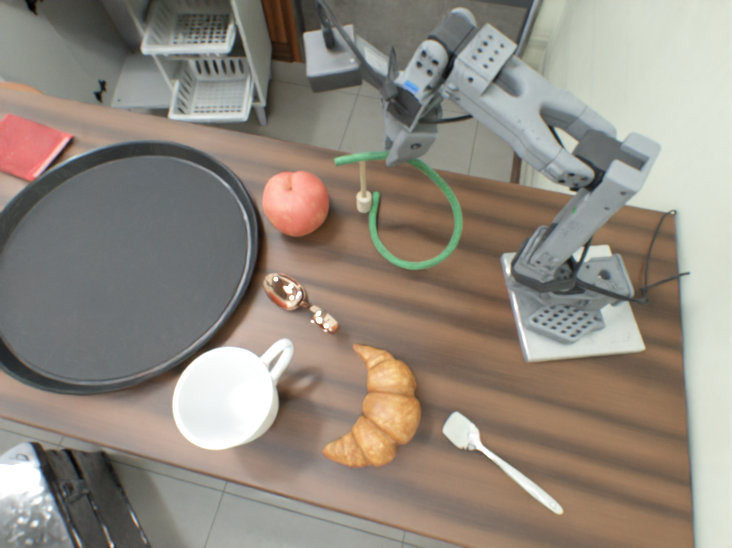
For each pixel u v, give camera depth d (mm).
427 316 529
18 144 630
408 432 435
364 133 2011
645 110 772
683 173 612
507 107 301
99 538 1156
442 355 509
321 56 340
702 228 544
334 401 489
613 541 431
